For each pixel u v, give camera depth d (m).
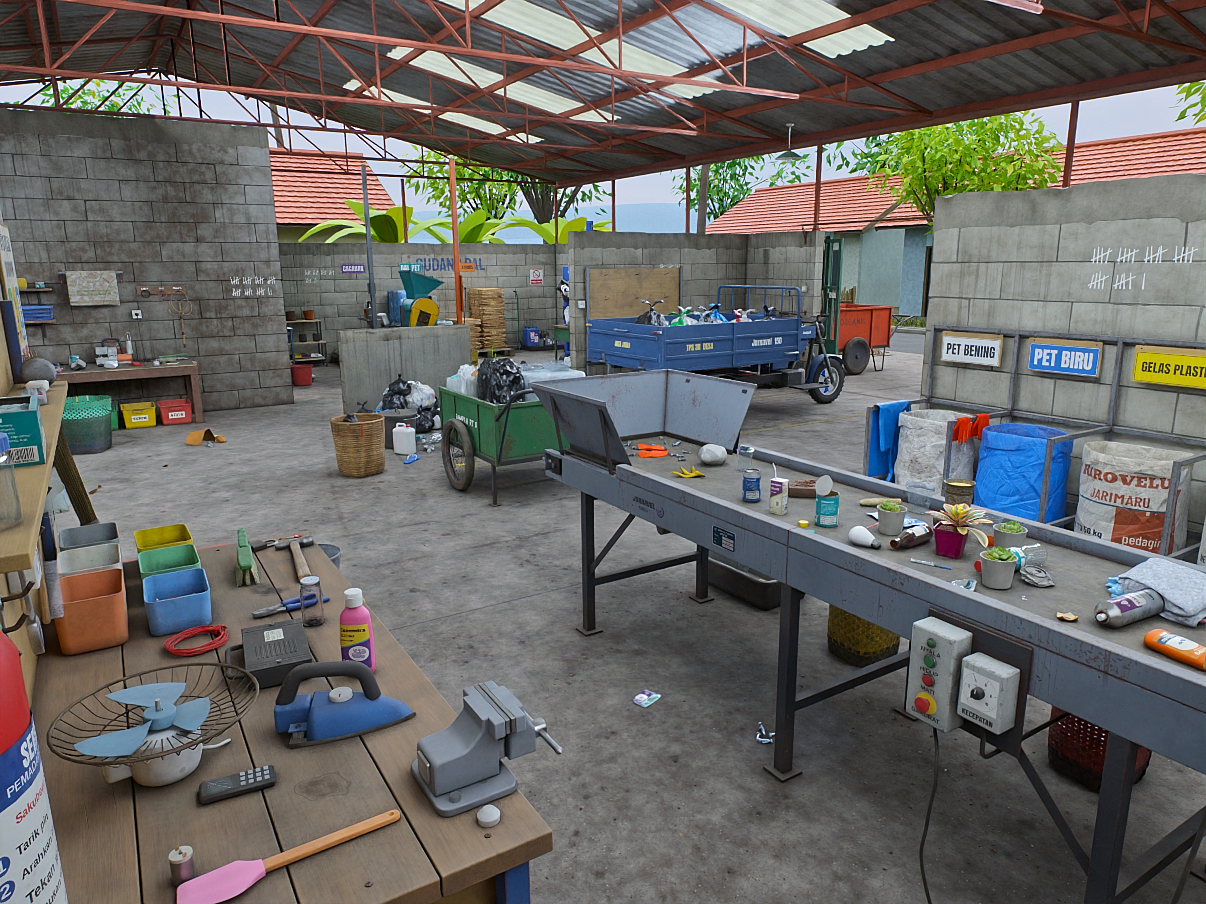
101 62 11.401
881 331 12.145
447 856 1.108
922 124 8.783
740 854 2.291
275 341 9.658
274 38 10.118
